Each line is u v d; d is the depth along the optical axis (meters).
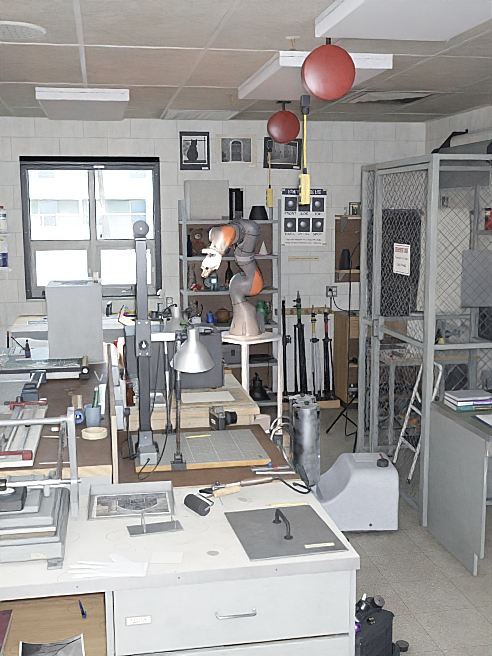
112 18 3.352
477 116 6.419
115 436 2.862
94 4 3.124
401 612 3.610
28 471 2.824
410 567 4.064
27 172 7.068
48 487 2.464
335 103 6.058
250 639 2.324
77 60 4.279
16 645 2.575
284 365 7.375
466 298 4.441
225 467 3.149
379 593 3.790
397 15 2.998
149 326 3.197
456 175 6.228
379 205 5.154
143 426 3.261
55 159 6.899
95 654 2.520
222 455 3.211
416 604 3.682
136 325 3.187
